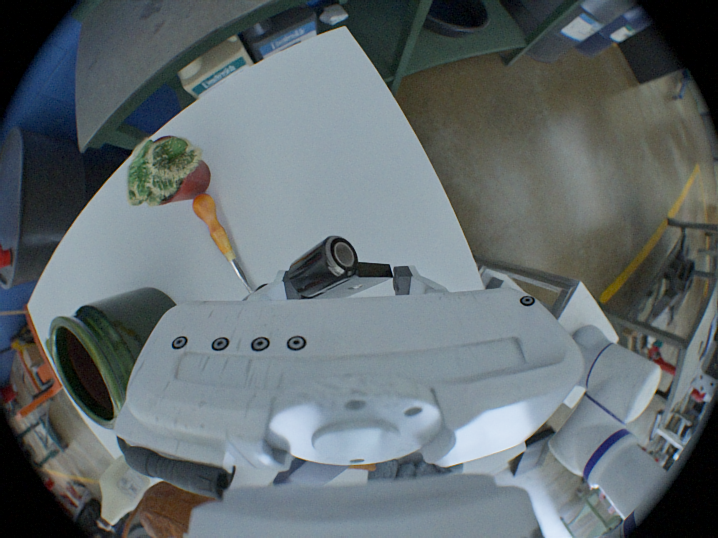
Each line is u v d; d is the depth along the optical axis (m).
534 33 0.744
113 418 0.167
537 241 1.235
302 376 0.085
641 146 1.162
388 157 0.310
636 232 1.263
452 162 1.161
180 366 0.083
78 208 0.530
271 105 0.293
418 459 0.383
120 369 0.184
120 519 1.436
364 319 0.109
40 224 0.372
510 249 1.234
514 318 0.104
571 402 0.608
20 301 0.925
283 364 0.089
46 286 0.307
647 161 1.182
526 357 0.085
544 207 1.209
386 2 0.794
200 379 0.079
